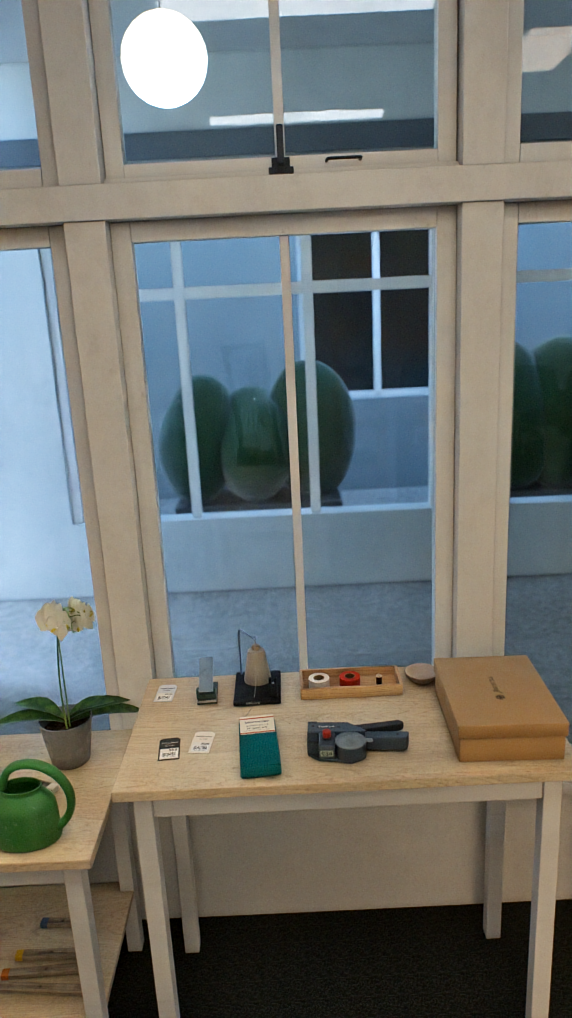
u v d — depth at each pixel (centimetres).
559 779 157.6
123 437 192.7
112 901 213.4
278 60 175.1
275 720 181.9
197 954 220.8
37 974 189.3
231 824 225.5
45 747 204.3
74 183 176.4
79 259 181.0
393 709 184.1
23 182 180.9
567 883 232.4
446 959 214.8
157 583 208.7
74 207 177.1
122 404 190.4
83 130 173.4
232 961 217.8
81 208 177.2
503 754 161.1
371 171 175.6
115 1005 205.6
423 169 175.6
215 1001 205.4
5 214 177.4
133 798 157.9
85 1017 178.3
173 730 179.8
